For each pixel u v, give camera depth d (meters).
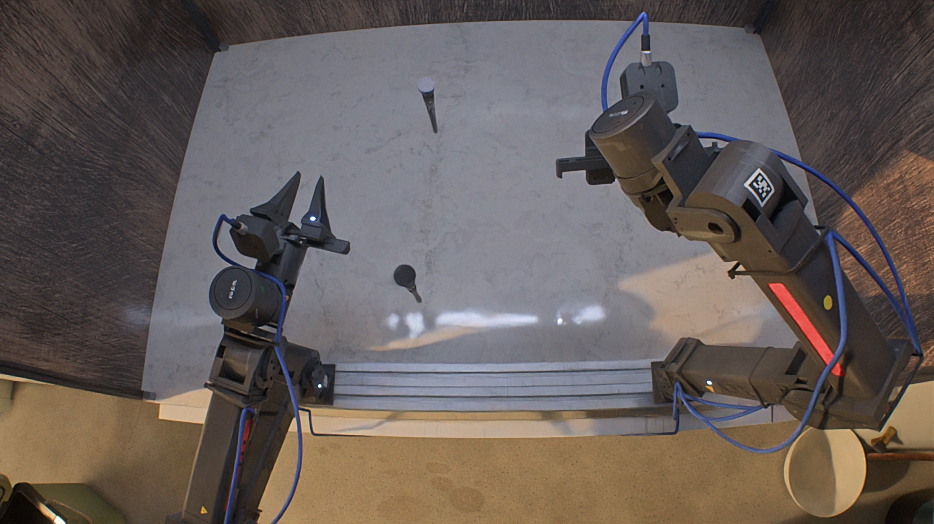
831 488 1.330
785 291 0.355
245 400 0.568
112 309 0.824
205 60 1.134
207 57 1.142
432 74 1.090
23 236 0.614
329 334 0.907
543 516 1.430
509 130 1.026
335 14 1.105
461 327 0.895
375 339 0.898
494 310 0.901
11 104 0.578
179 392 0.887
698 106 1.018
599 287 0.902
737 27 1.092
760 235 0.324
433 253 0.946
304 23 1.127
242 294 0.537
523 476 1.476
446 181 0.996
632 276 0.904
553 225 0.948
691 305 0.877
